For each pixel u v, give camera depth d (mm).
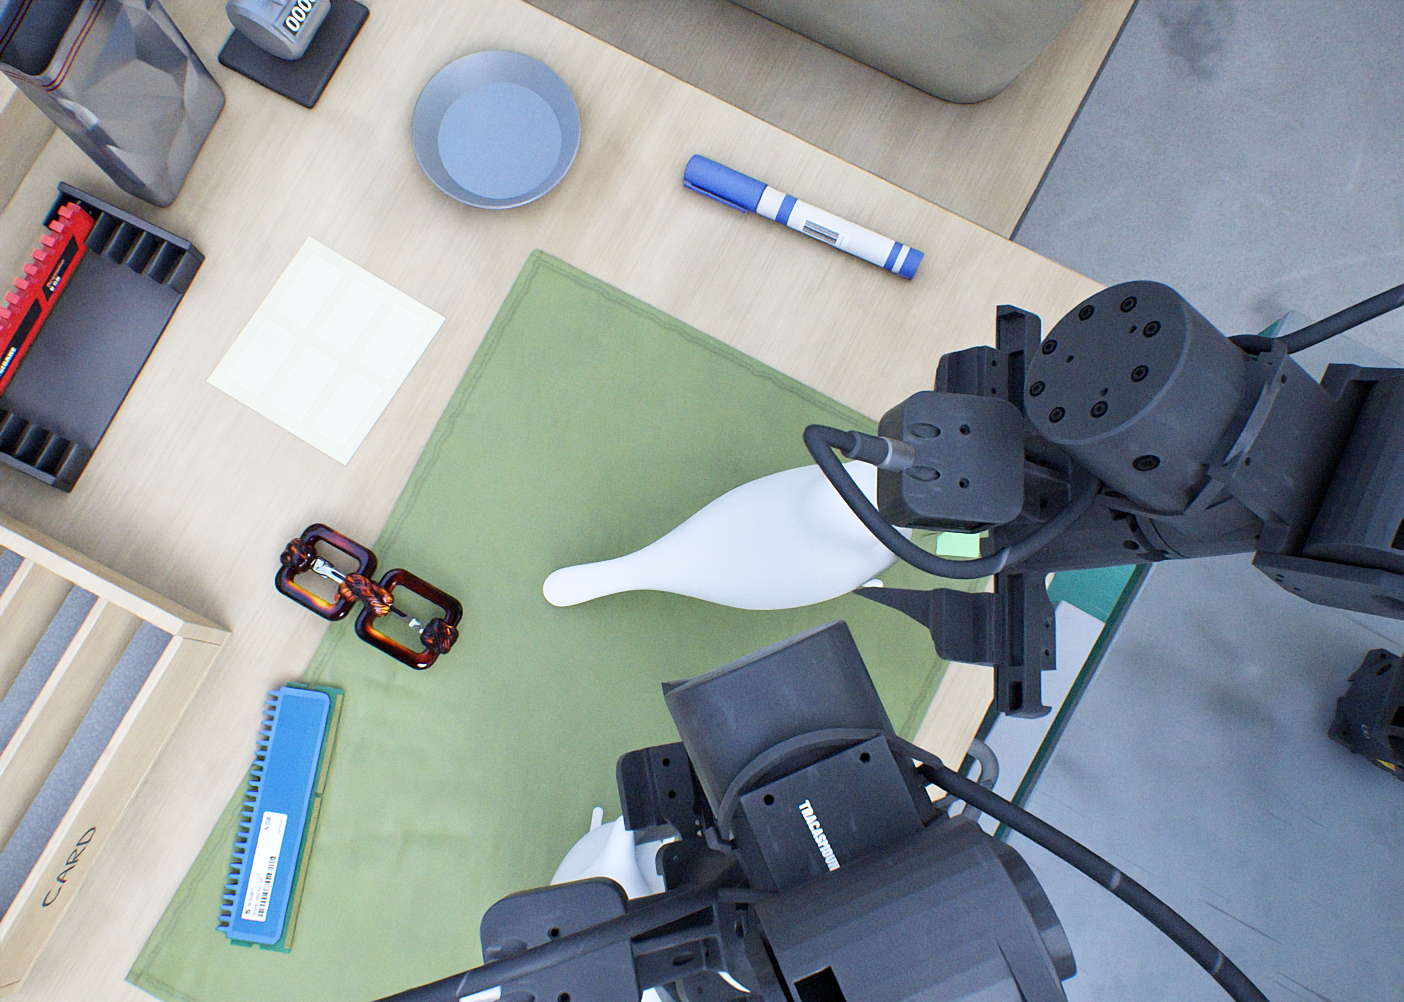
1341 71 1658
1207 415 453
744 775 406
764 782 410
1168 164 1640
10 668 725
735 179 775
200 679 738
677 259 785
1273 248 1623
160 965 721
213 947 723
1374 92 1654
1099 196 1633
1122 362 460
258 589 754
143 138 729
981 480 506
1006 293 782
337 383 772
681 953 476
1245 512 482
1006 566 497
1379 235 1626
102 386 768
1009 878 346
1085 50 998
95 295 776
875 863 362
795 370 774
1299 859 741
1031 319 598
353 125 797
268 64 795
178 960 722
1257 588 764
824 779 403
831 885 360
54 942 724
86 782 676
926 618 597
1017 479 510
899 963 340
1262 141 1644
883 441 492
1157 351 451
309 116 797
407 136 796
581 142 796
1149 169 1639
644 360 774
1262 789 747
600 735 740
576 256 785
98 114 682
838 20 941
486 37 806
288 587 735
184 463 765
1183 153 1642
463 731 741
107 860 731
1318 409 469
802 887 366
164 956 722
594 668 746
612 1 1003
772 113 990
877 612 751
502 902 456
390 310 779
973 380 587
